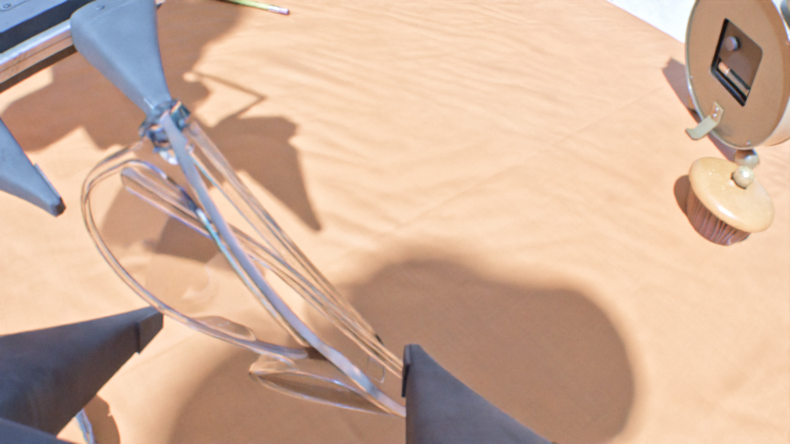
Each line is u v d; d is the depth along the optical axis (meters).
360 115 0.421
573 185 0.389
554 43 0.560
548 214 0.364
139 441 0.225
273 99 0.426
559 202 0.374
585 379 0.275
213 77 0.442
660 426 0.257
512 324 0.297
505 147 0.412
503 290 0.313
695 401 0.269
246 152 0.376
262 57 0.472
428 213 0.352
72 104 0.400
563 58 0.537
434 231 0.341
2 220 0.306
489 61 0.510
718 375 0.282
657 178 0.409
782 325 0.313
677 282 0.332
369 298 0.300
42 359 0.101
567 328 0.298
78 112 0.393
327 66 0.470
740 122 0.412
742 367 0.287
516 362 0.280
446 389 0.123
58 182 0.336
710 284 0.334
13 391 0.086
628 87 0.512
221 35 0.497
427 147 0.401
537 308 0.307
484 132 0.423
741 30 0.382
